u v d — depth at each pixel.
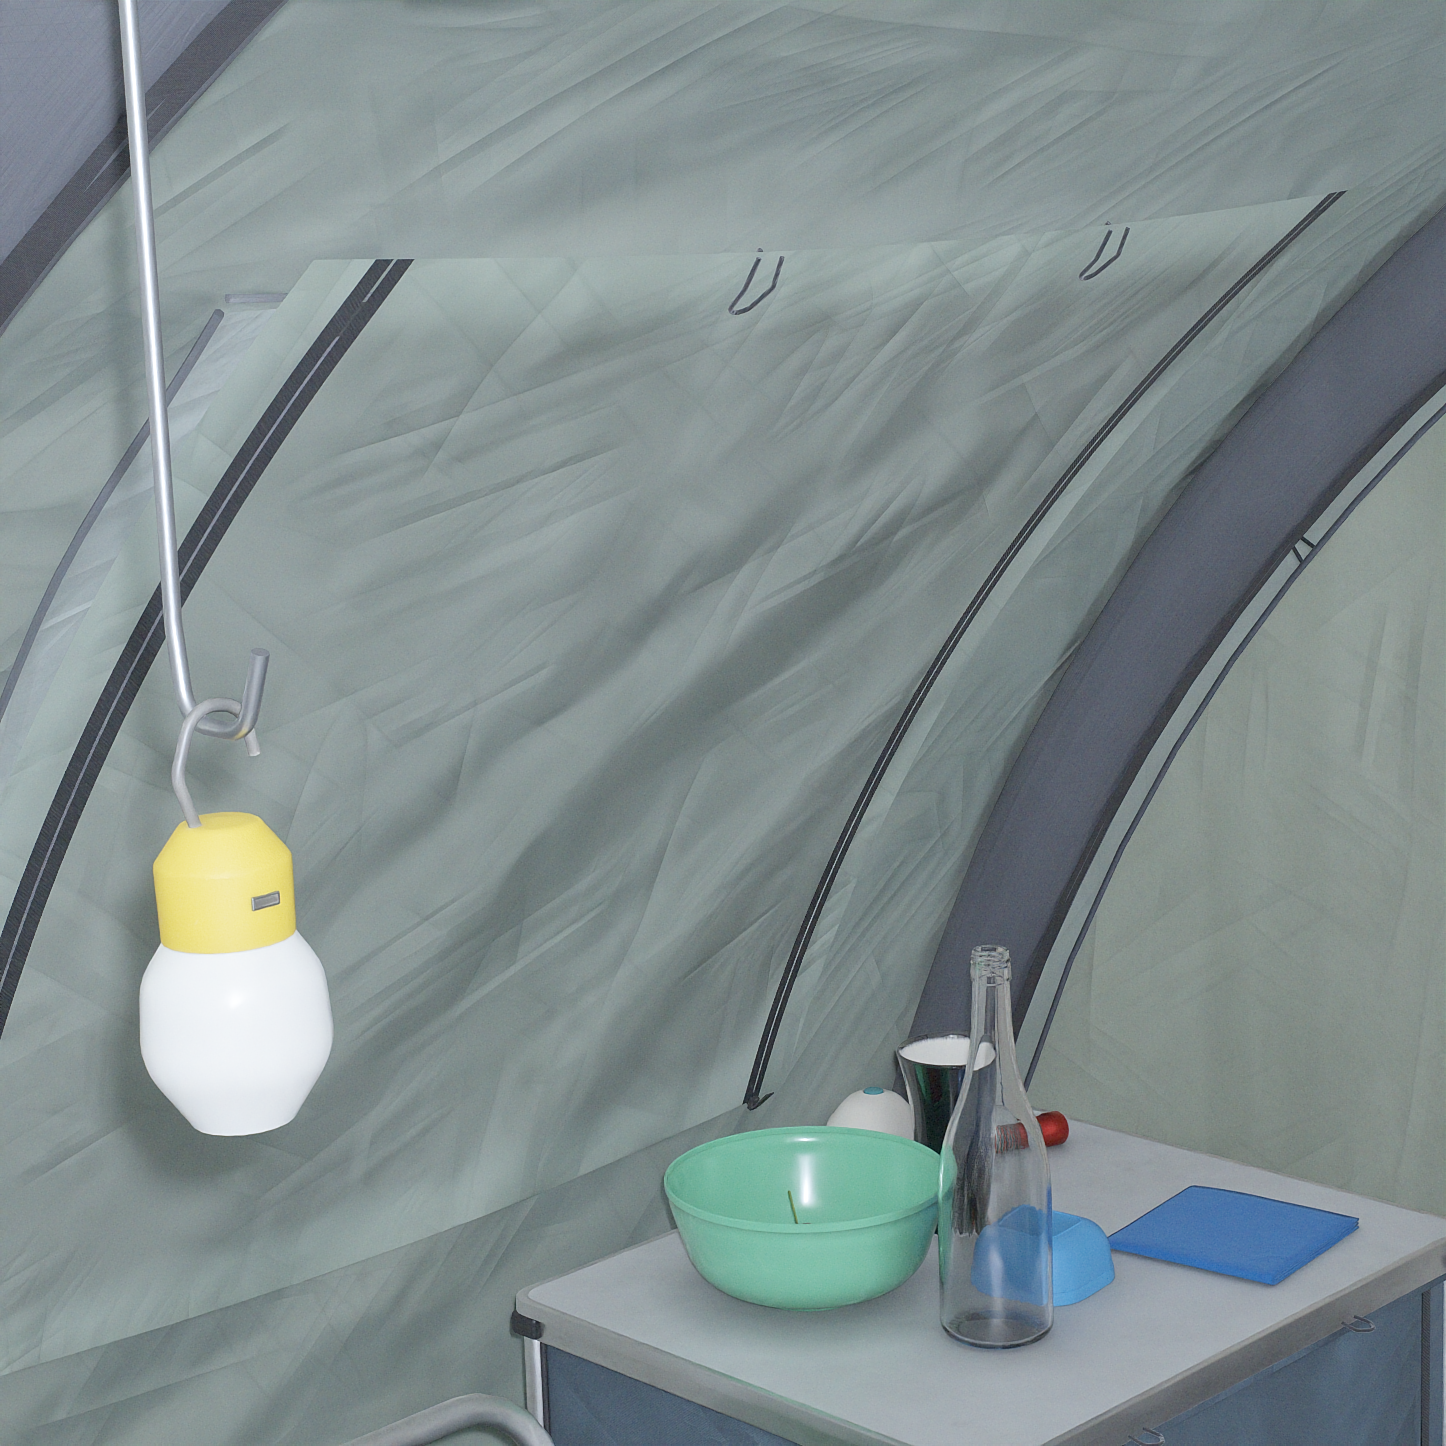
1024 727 2.653
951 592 2.286
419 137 1.417
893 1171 2.317
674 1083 2.508
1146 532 2.531
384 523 1.706
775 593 2.076
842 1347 2.150
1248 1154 2.652
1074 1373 2.093
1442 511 2.400
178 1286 2.176
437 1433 2.059
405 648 1.839
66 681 1.681
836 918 2.569
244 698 0.878
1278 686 2.540
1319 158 2.027
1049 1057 2.793
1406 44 1.888
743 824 2.329
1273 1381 2.189
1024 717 2.640
